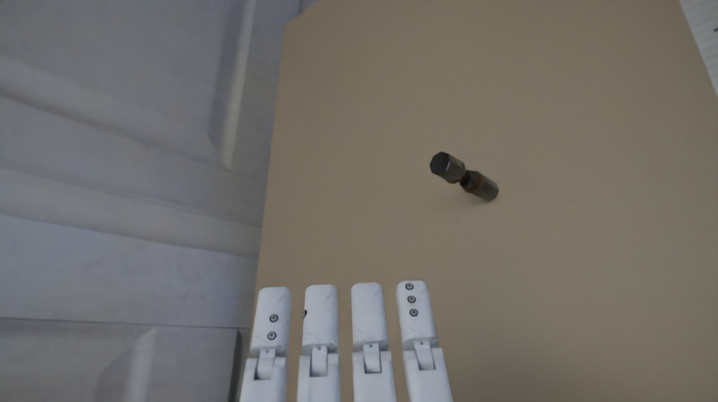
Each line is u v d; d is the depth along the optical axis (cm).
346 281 48.8
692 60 30.0
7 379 44.0
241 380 64.9
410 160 46.1
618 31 34.0
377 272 45.9
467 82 43.2
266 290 17.9
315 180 56.9
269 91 94.1
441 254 40.8
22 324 45.5
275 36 97.0
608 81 33.7
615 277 30.5
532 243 35.1
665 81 30.9
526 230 35.7
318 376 15.6
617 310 29.9
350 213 50.8
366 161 50.9
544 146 36.2
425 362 15.8
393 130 48.9
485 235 38.1
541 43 38.5
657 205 29.6
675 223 28.7
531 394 32.6
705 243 27.3
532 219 35.5
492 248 37.4
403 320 17.1
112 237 52.9
